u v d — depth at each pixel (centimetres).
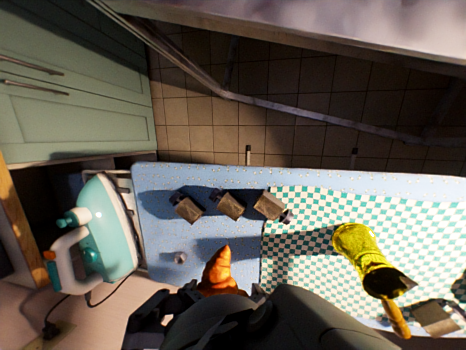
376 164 108.3
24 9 58.8
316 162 115.6
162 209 41.8
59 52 68.7
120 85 95.4
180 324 8.4
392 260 33.1
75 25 72.6
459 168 99.8
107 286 68.4
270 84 108.8
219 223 39.4
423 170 103.8
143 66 109.1
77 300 62.4
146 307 12.8
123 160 134.7
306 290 6.3
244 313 6.7
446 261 31.1
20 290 66.0
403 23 21.7
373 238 30.1
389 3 21.5
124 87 97.9
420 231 30.6
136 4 28.8
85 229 38.6
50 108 67.2
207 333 5.3
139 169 40.0
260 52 105.2
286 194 34.0
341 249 31.5
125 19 35.9
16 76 57.6
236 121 119.5
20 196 98.3
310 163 116.6
